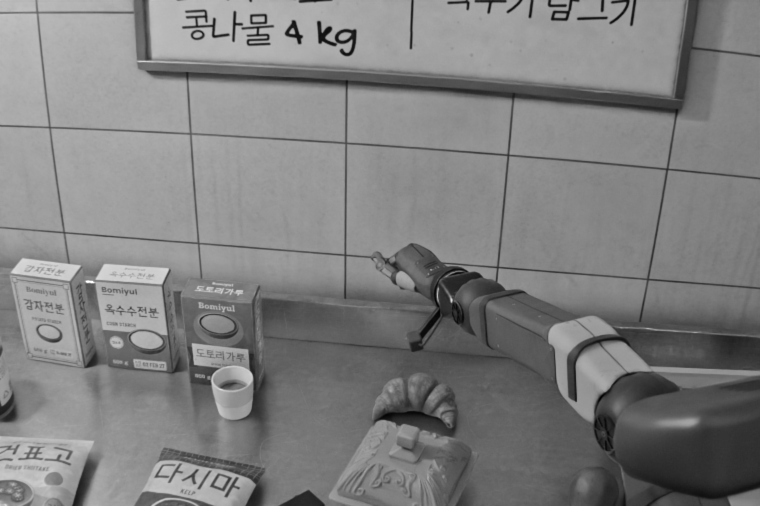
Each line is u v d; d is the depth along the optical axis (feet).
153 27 4.768
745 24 4.456
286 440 4.817
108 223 5.426
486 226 5.183
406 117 4.917
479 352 5.438
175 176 5.227
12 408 4.906
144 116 5.062
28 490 4.206
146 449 4.710
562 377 3.427
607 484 4.282
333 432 4.880
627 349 3.355
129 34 4.831
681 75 4.580
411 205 5.167
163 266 5.533
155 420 4.898
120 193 5.318
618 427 1.600
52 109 5.093
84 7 4.775
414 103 4.874
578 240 5.165
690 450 1.415
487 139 4.930
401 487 4.170
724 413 1.406
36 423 4.820
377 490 4.200
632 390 3.107
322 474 4.620
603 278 5.266
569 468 4.687
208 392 5.109
